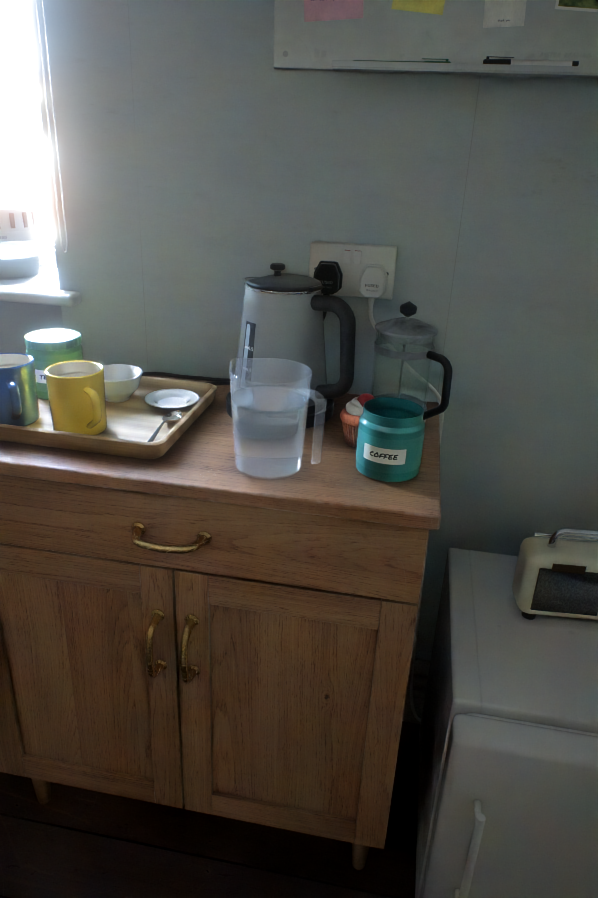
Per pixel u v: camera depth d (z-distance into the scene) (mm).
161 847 1252
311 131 1100
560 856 921
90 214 1223
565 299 1132
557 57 991
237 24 1058
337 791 1100
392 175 1104
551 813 893
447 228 1121
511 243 1112
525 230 1100
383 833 1108
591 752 860
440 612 1285
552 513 1292
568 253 1102
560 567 1030
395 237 1142
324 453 998
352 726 1037
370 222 1140
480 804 903
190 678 1009
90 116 1154
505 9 979
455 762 890
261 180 1145
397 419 885
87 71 1126
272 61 1069
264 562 934
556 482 1265
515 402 1218
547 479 1266
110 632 1051
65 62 1127
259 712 1061
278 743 1080
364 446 919
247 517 909
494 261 1128
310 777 1098
